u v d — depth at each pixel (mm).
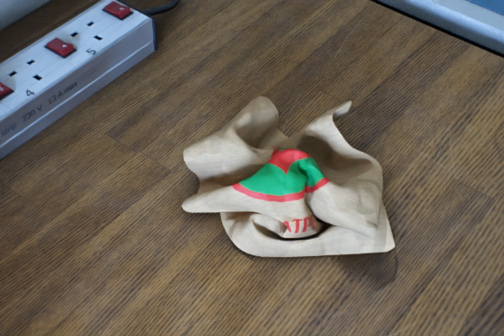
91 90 835
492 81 858
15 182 759
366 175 709
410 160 780
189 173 768
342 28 918
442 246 711
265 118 755
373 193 692
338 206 678
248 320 659
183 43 899
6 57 881
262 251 694
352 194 681
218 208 707
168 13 936
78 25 851
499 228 725
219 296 675
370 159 730
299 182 677
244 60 880
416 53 889
